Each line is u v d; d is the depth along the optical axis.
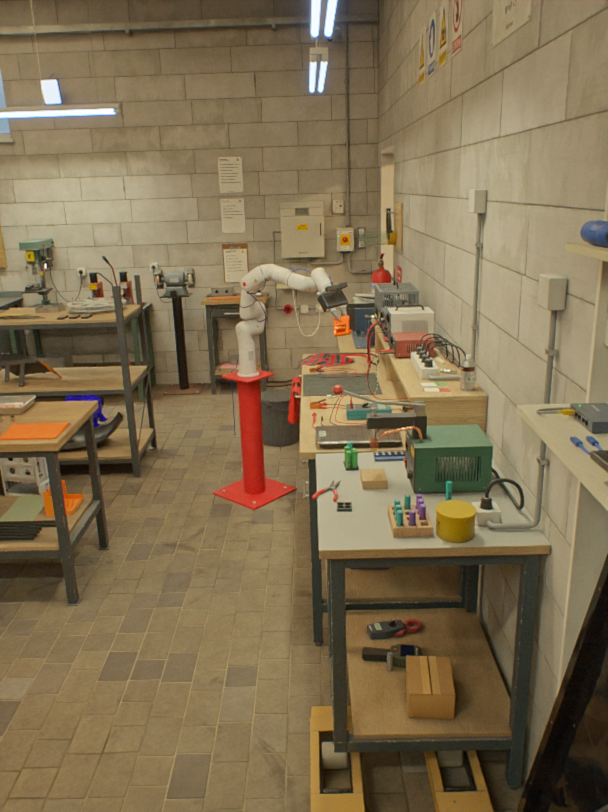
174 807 2.111
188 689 2.608
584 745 1.667
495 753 2.271
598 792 1.574
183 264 6.362
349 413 2.856
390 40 4.997
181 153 6.068
